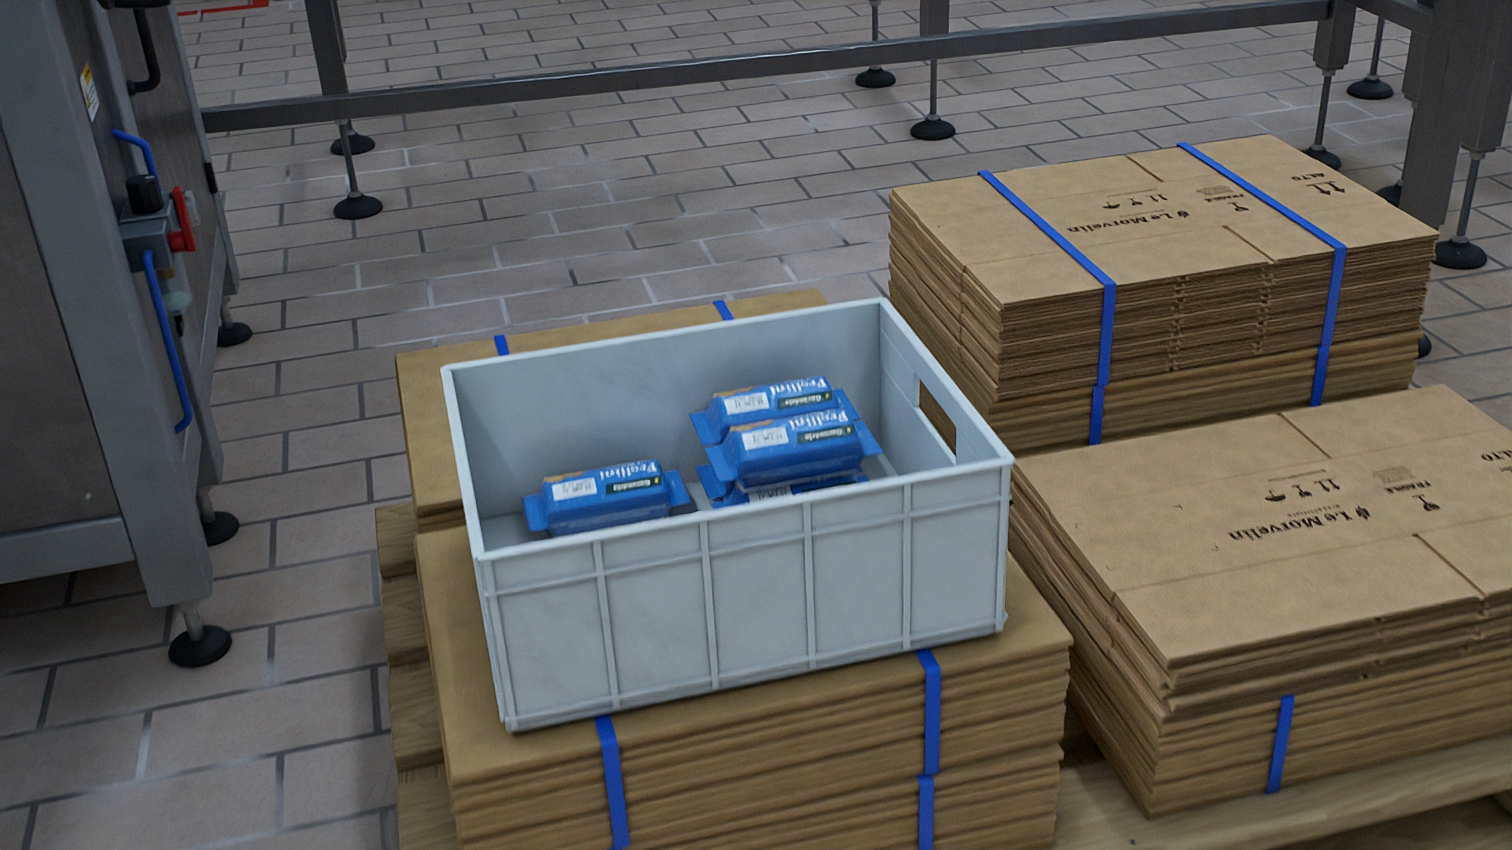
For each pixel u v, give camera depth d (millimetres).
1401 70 3576
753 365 1377
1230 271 1546
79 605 1950
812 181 3128
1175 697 1282
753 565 1118
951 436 1694
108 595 1967
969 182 1777
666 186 3141
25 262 1559
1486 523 1398
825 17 4204
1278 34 3871
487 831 1148
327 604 1928
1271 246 1582
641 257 2831
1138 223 1650
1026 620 1240
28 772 1681
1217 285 1553
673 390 1368
